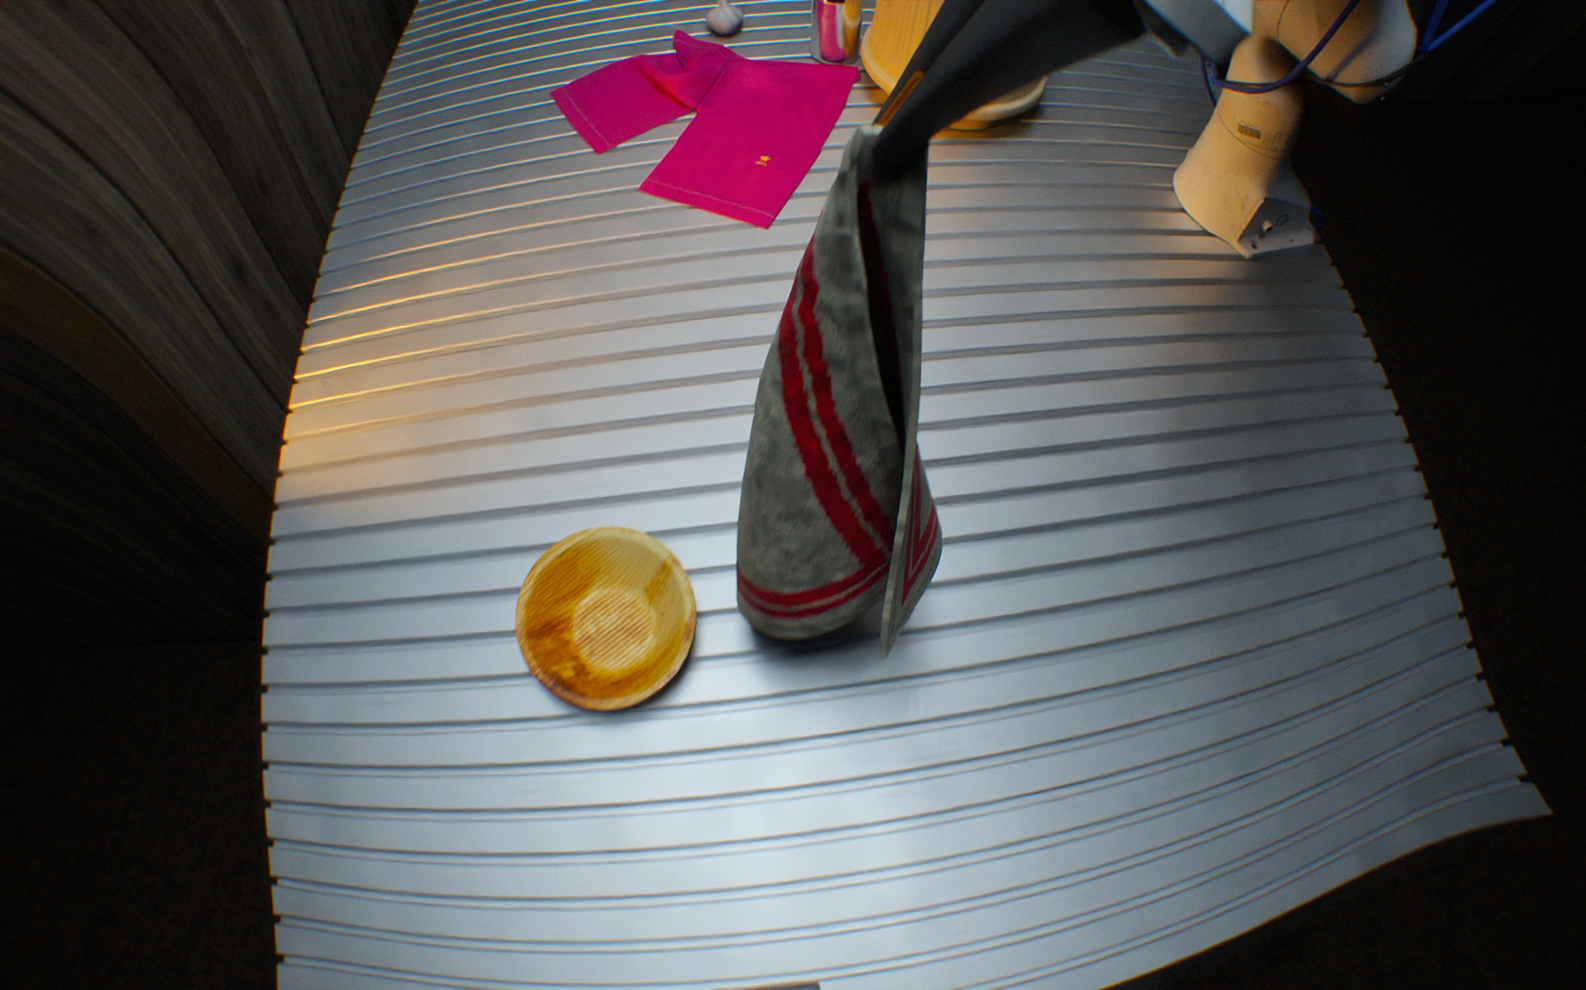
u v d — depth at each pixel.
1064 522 0.747
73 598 1.246
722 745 0.659
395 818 0.618
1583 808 1.419
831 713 0.671
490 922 0.584
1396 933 1.304
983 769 0.652
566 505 0.752
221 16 0.840
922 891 0.609
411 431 0.776
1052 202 0.918
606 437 0.775
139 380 0.742
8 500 0.905
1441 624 0.709
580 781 0.642
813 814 0.636
